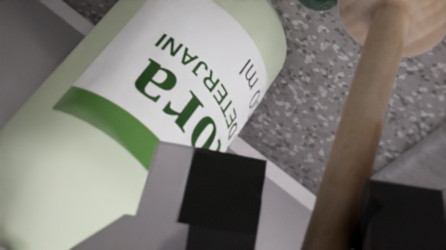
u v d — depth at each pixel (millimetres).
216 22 357
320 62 389
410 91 374
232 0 366
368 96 152
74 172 310
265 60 372
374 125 147
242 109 362
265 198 444
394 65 161
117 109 324
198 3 360
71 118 320
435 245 117
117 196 312
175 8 357
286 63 400
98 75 333
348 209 132
